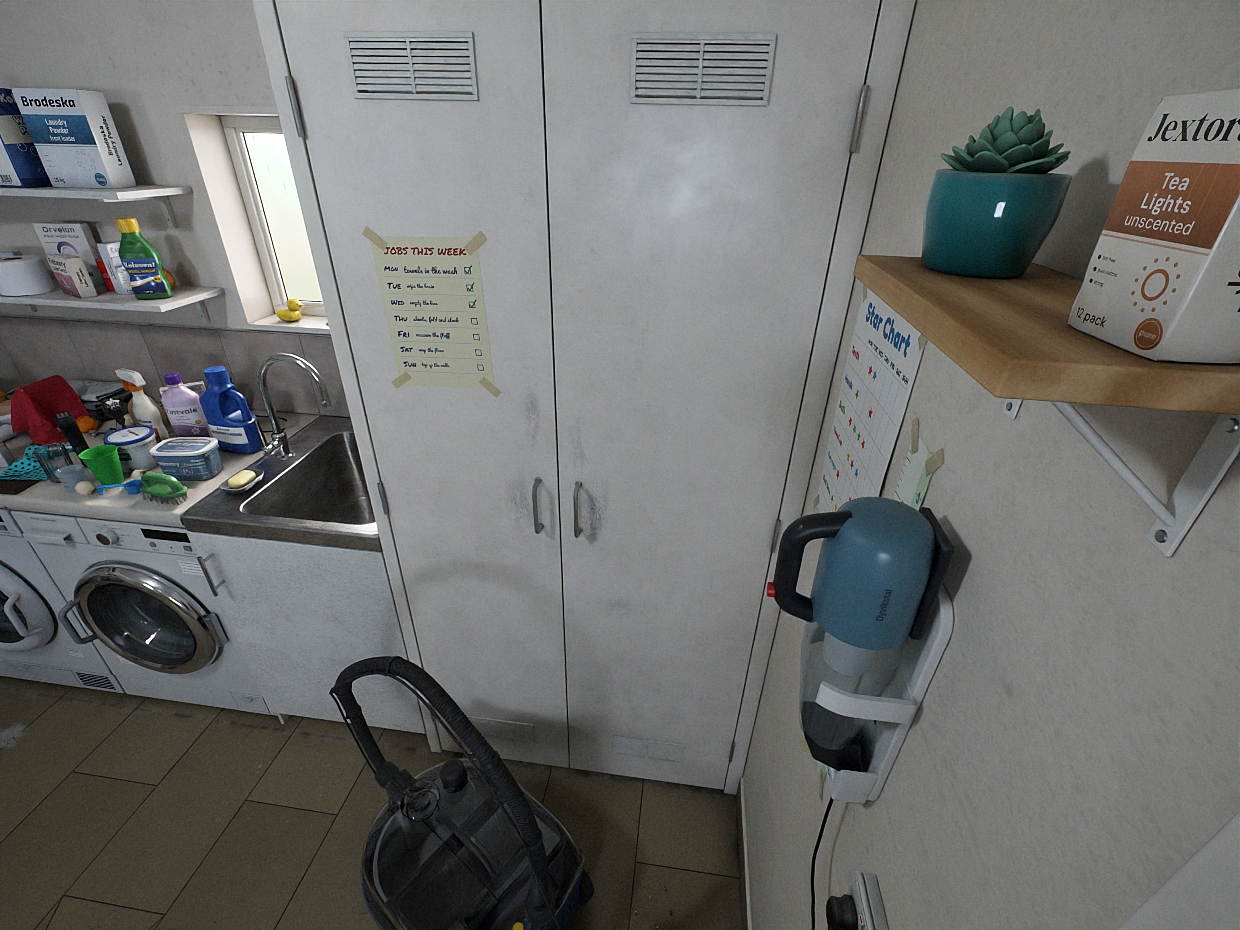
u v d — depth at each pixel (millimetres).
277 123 1682
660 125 900
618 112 899
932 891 538
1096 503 372
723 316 1038
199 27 1475
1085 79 417
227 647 1786
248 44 1480
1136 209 246
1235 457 279
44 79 1588
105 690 2012
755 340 1052
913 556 506
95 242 1777
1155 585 321
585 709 1656
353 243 1059
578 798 1743
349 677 1114
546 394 1163
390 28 882
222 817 1666
